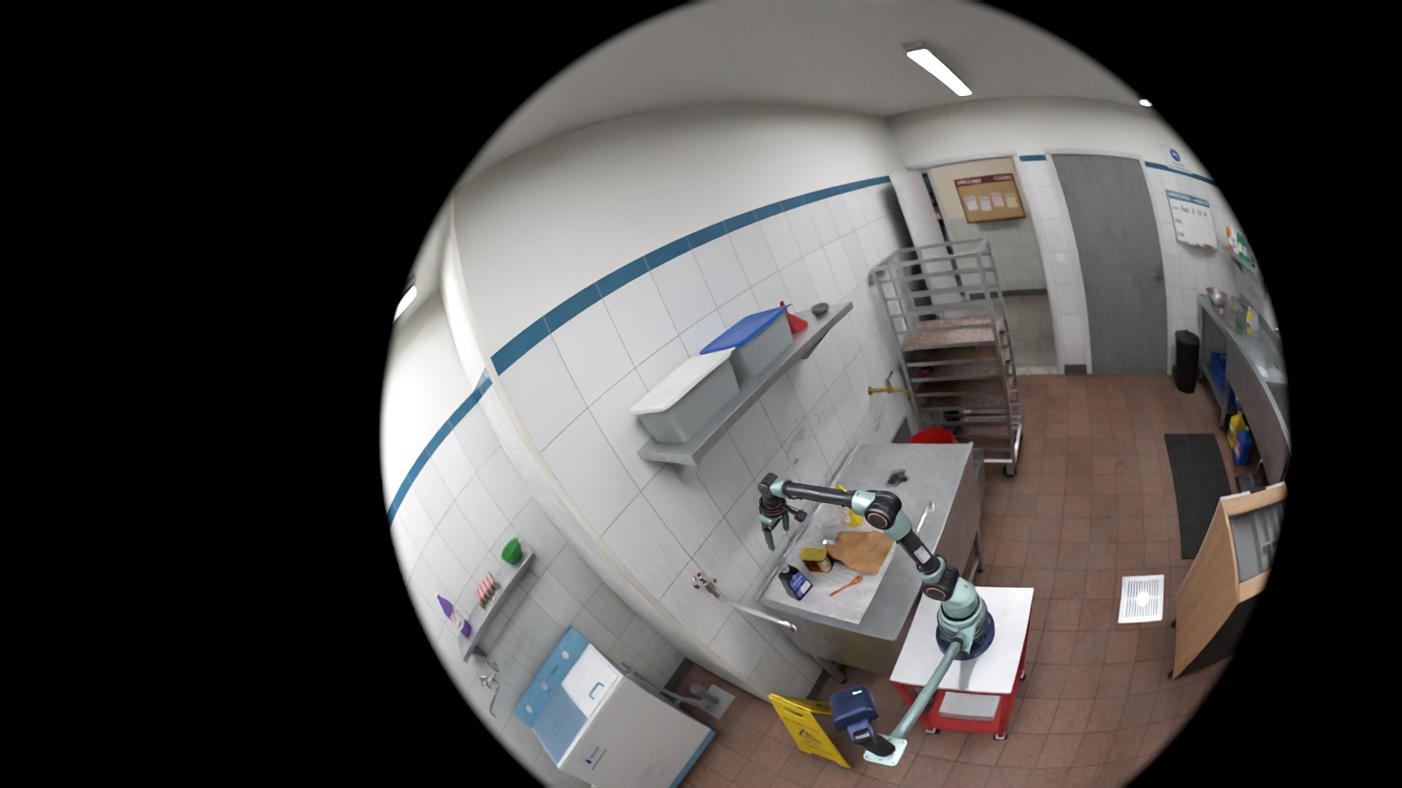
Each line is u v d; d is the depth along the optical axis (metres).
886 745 0.484
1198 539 1.516
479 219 0.537
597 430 0.997
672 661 2.097
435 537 0.911
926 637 1.111
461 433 1.118
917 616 1.187
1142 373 2.975
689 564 1.263
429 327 0.867
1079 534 2.083
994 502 2.589
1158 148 1.477
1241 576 0.629
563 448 0.901
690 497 1.283
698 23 0.427
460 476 1.105
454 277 0.615
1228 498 0.872
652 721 1.387
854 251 2.161
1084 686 1.316
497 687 0.951
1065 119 1.899
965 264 5.502
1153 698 0.987
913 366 2.812
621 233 0.998
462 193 0.423
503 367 0.725
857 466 1.912
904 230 2.785
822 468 1.909
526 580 1.376
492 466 1.280
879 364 2.384
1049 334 4.166
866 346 2.257
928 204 2.940
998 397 2.533
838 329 2.022
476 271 0.588
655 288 1.140
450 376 1.040
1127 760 0.765
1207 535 1.000
